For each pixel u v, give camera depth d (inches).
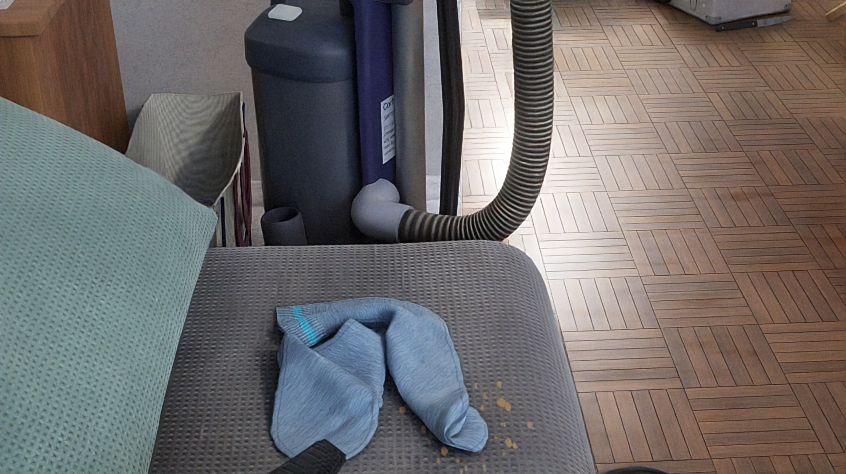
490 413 33.67
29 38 51.03
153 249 34.54
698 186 86.23
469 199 84.92
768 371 66.17
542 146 42.89
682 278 75.04
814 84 103.12
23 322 28.25
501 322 37.69
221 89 70.87
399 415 33.64
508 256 41.64
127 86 70.48
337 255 41.66
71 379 28.21
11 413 25.75
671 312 71.60
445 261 41.18
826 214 82.24
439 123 72.66
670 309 71.93
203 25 68.84
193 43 69.35
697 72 105.93
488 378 35.12
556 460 32.09
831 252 77.64
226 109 69.98
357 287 39.79
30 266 29.82
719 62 108.03
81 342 29.43
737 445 60.60
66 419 27.15
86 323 30.08
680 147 92.14
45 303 29.27
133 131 65.46
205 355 36.24
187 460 32.00
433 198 74.54
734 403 63.67
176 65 69.98
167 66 69.98
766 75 105.10
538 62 41.28
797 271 75.60
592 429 61.91
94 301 30.92
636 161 90.04
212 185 72.24
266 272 40.55
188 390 34.69
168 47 69.40
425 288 39.67
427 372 34.87
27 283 29.25
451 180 51.96
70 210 32.88
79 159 35.48
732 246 78.50
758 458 59.69
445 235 45.14
